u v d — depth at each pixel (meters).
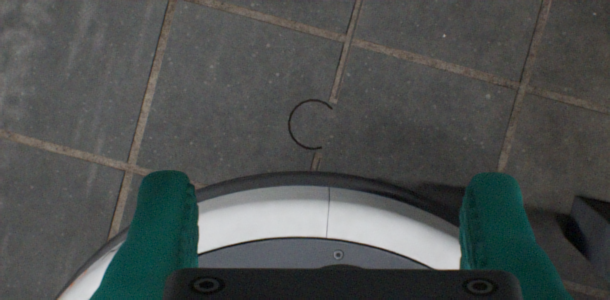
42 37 1.544
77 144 1.553
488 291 0.146
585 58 1.543
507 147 1.552
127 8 1.541
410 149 1.551
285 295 0.145
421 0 1.539
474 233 0.229
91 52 1.545
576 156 1.551
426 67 1.544
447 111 1.548
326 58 1.544
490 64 1.544
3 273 1.564
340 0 1.539
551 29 1.540
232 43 1.544
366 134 1.550
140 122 1.552
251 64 1.545
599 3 1.538
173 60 1.545
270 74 1.546
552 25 1.540
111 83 1.548
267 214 1.296
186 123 1.550
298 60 1.545
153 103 1.549
